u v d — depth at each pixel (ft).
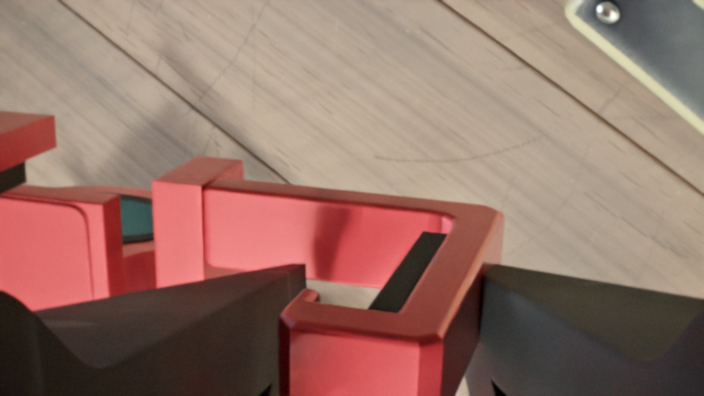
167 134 1.074
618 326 0.196
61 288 0.365
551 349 0.218
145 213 0.591
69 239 0.357
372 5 0.866
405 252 0.338
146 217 0.591
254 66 0.967
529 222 0.880
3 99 1.202
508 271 0.299
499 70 0.829
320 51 0.917
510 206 0.883
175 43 1.008
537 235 0.881
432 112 0.883
